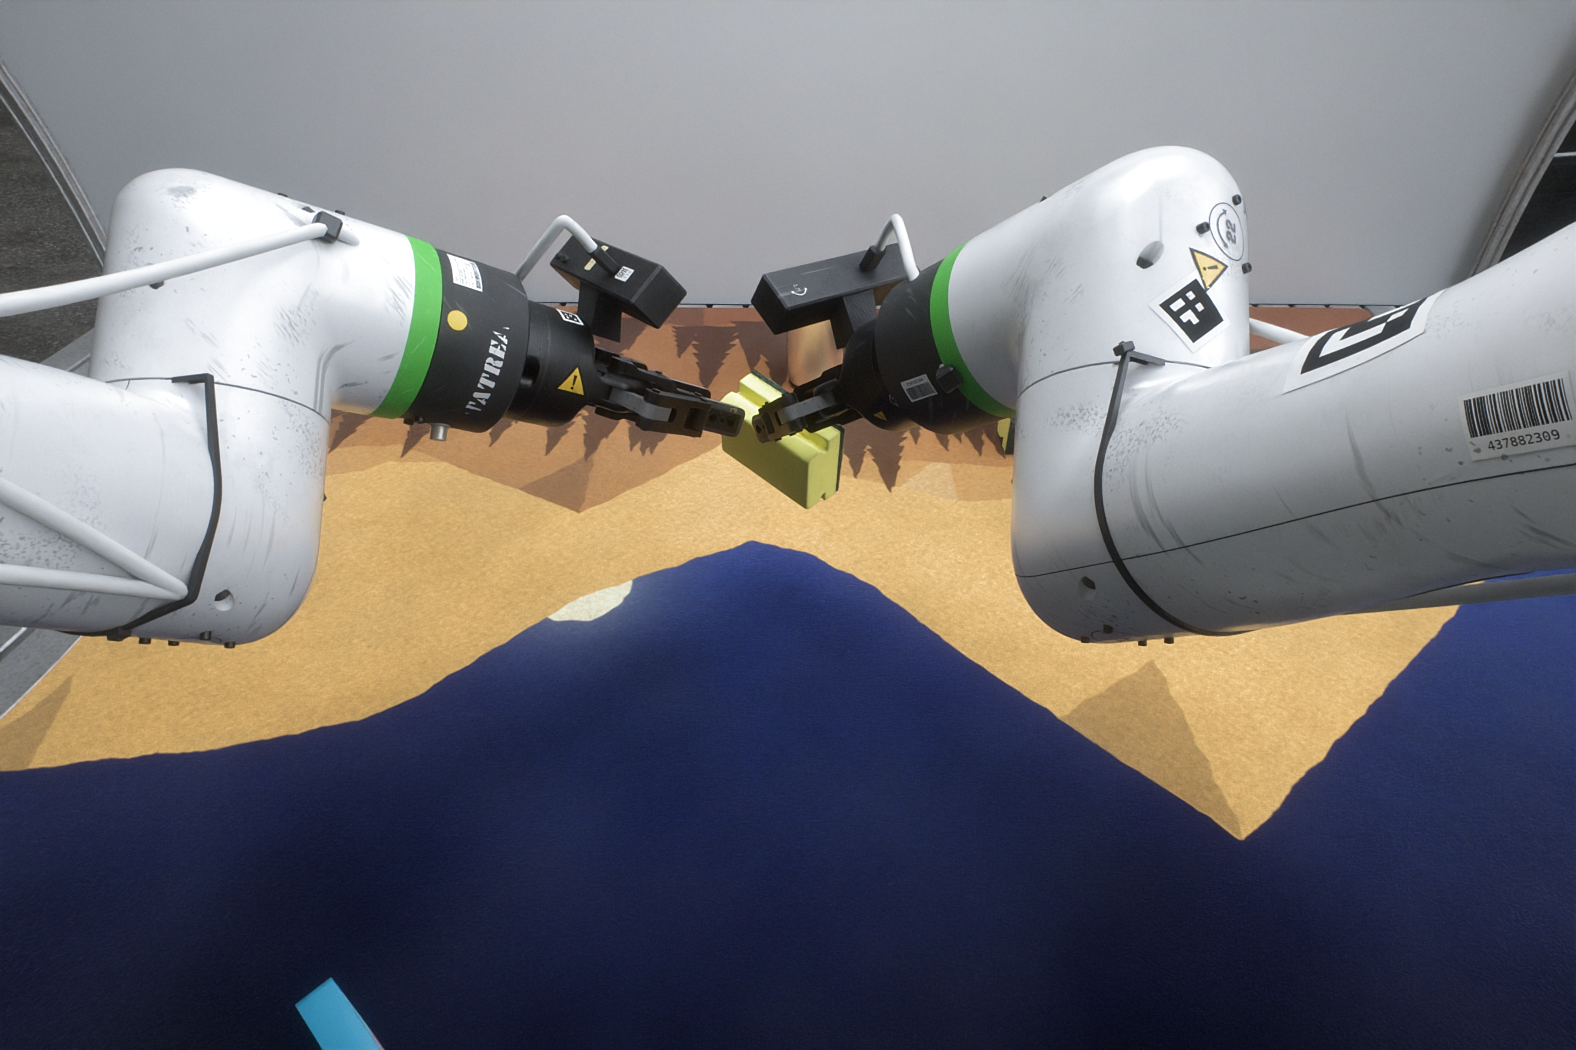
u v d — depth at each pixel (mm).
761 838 623
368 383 494
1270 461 300
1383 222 1248
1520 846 622
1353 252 1274
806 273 593
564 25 1104
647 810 641
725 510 914
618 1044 519
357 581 829
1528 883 601
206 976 548
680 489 945
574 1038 522
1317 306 1314
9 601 342
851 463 986
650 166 1202
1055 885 598
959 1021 530
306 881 597
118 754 676
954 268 496
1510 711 715
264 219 449
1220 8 1094
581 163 1200
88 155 1192
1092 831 630
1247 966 556
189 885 594
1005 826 632
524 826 631
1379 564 287
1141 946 566
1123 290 406
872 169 1205
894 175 1210
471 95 1150
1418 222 1248
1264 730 700
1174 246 408
